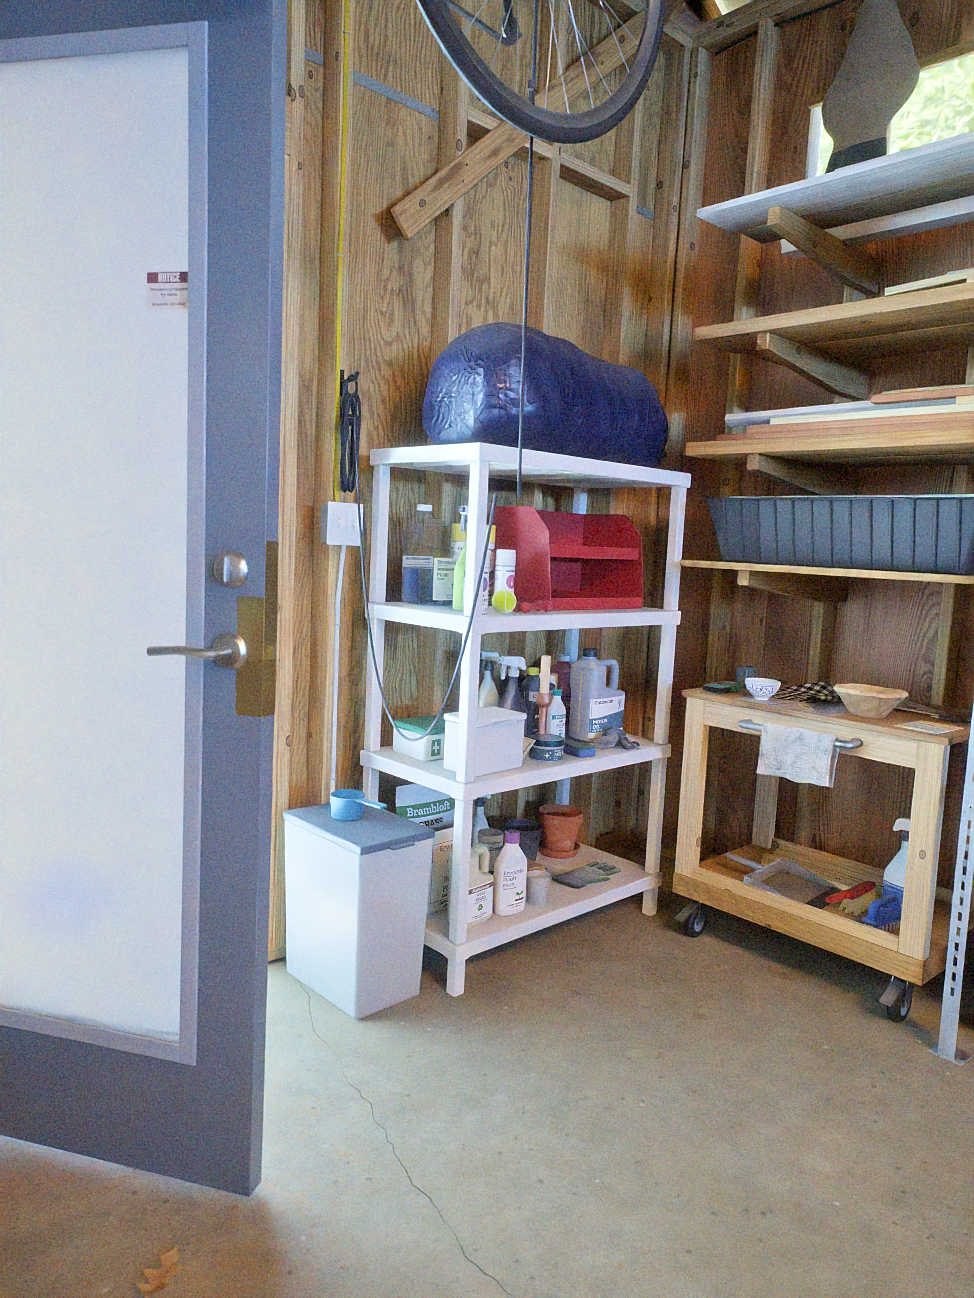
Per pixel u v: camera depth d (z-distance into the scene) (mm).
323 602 2586
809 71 3154
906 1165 1859
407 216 2581
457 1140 1857
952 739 2269
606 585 3043
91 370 1600
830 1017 2426
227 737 1579
